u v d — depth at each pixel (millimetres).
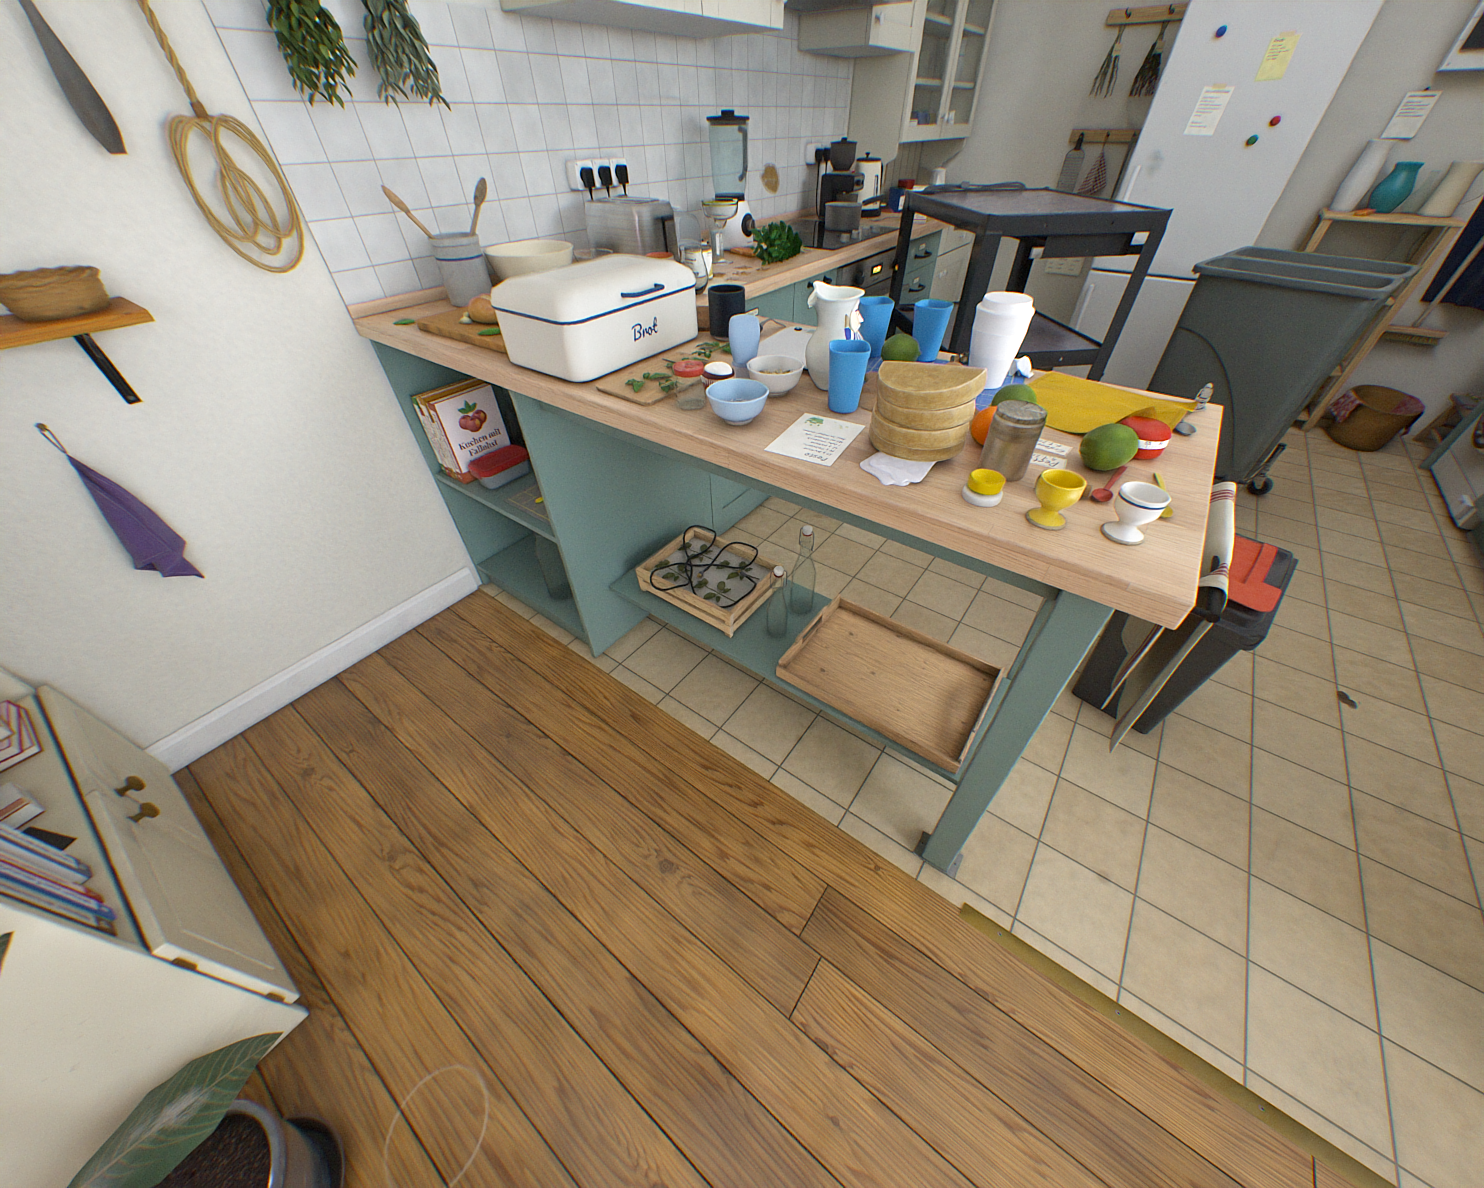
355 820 1283
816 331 895
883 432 714
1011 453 677
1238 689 1551
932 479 711
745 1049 961
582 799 1318
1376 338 2480
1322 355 1687
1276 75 2033
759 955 1069
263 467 1296
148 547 1137
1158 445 724
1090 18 2640
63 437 1030
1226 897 1140
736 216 1874
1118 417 848
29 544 1048
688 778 1357
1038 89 2882
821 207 2460
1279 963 1051
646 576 1494
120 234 991
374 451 1480
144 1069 793
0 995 623
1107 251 1619
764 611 1487
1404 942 1076
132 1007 746
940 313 964
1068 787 1330
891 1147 868
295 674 1528
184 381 1132
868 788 1332
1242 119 2137
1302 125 2060
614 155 1701
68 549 1092
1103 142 2846
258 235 1136
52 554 1077
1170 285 2527
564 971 1052
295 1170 749
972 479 653
